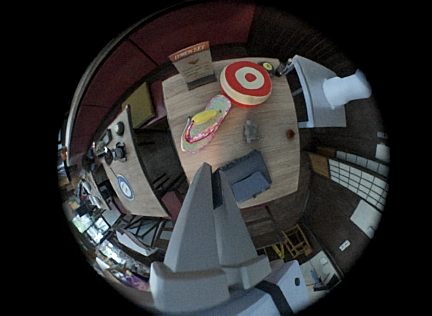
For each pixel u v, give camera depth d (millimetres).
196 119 231
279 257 1259
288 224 1523
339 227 479
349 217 348
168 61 352
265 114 296
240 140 328
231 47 358
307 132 945
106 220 2203
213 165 357
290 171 366
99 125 449
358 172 262
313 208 1126
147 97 433
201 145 319
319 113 245
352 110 251
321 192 913
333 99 184
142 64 245
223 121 307
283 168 361
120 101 439
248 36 253
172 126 309
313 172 1075
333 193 678
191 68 181
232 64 193
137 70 265
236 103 272
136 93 408
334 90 150
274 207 1319
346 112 330
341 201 527
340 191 562
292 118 295
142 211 465
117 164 357
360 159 277
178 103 283
